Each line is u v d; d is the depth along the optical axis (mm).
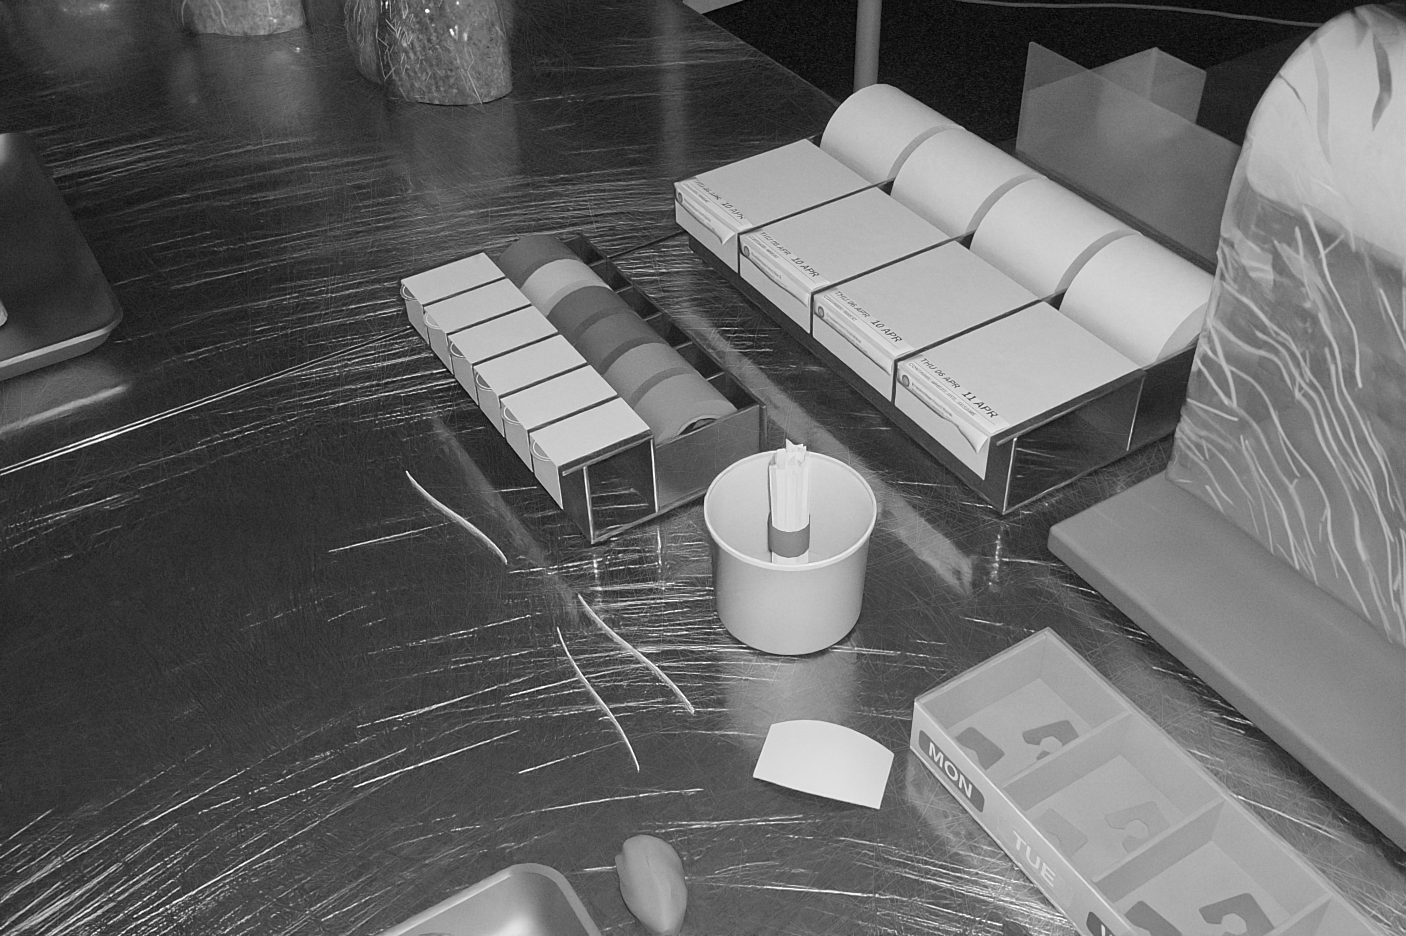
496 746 667
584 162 1099
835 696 683
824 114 1146
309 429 855
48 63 1273
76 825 641
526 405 765
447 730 675
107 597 752
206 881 616
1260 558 714
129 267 1004
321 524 790
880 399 839
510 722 677
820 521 737
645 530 777
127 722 686
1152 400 793
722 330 920
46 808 649
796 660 701
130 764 666
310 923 598
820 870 609
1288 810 625
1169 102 1141
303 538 781
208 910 605
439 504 797
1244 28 3296
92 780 660
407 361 905
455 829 632
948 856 613
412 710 685
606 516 778
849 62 3232
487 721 678
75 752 673
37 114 1195
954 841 618
